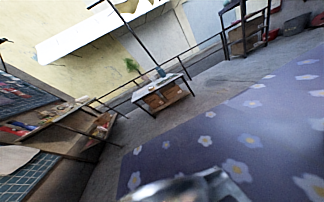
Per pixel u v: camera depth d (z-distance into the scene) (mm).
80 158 1016
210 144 102
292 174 61
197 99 1313
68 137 1113
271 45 1719
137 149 149
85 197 803
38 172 725
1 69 1080
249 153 80
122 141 1283
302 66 137
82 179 923
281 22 1802
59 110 1206
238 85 1151
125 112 2366
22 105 965
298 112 89
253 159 76
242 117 112
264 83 143
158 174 100
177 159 105
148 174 105
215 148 96
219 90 1250
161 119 1302
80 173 946
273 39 1918
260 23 1528
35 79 1358
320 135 70
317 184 54
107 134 1139
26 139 769
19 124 794
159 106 1441
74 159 974
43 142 908
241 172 73
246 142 88
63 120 1220
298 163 64
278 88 123
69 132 1165
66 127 823
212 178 74
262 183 63
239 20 1469
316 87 101
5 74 1058
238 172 73
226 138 99
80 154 1075
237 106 129
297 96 103
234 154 84
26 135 739
